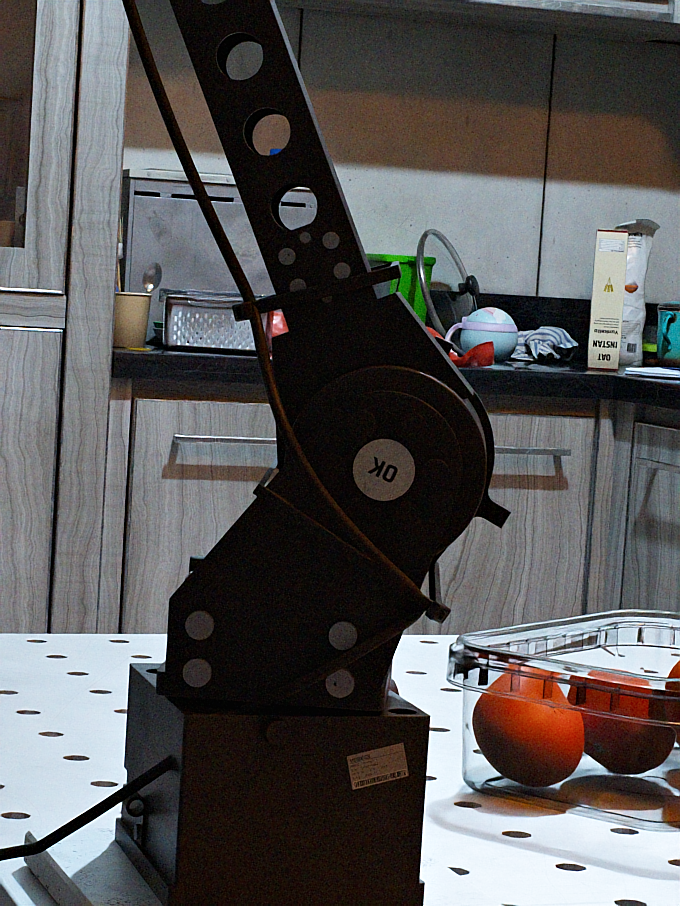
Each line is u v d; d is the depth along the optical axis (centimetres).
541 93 428.6
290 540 76.1
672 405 349.9
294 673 76.5
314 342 78.0
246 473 352.3
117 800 77.4
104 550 346.2
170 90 405.1
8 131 376.3
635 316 419.7
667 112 437.6
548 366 389.0
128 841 82.2
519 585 369.4
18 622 341.7
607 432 372.0
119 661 129.6
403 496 75.8
